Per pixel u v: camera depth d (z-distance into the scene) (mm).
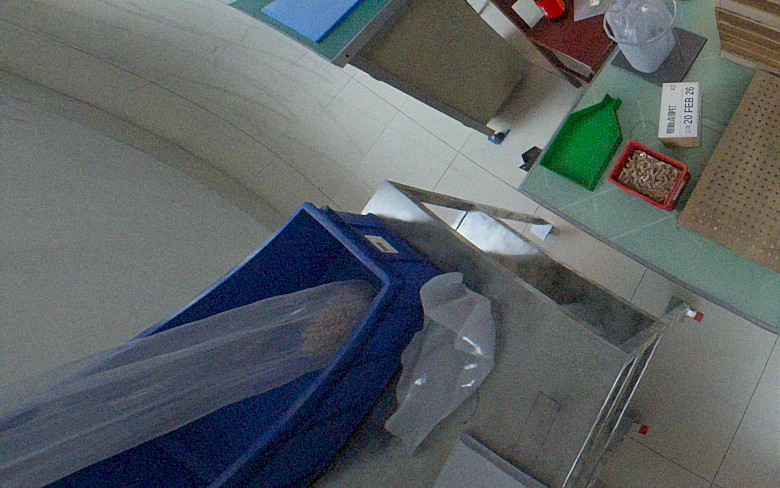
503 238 830
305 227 488
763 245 536
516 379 491
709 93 677
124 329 760
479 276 554
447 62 1108
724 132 611
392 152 1442
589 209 591
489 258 584
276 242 461
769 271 549
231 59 1700
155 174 1248
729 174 581
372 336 428
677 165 563
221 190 1290
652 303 1201
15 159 1149
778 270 521
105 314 780
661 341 1151
